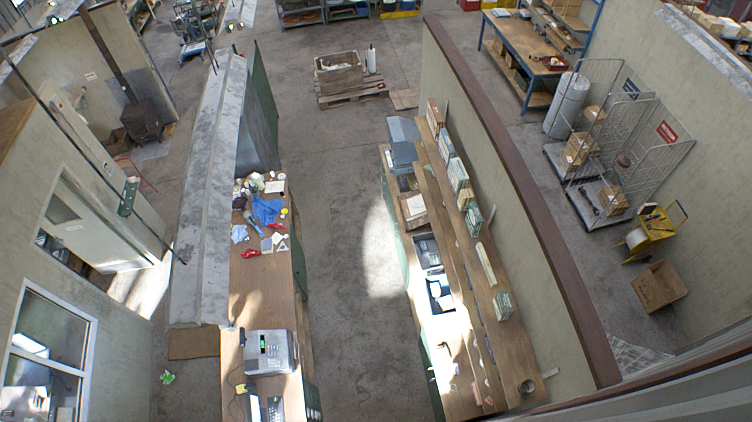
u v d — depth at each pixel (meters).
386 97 6.114
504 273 2.263
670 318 3.758
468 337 2.608
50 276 2.457
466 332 2.630
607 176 4.890
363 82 5.997
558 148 5.140
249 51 7.243
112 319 3.207
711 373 0.349
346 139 5.572
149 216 4.365
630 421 0.283
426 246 3.413
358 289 4.213
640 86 3.859
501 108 5.899
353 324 3.980
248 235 3.554
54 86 2.700
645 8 3.412
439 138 2.780
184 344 3.843
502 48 6.289
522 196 1.878
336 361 3.752
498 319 2.086
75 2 2.365
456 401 2.684
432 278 3.226
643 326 3.743
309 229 4.691
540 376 1.890
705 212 3.214
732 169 2.787
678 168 3.522
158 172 5.385
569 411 0.731
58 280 2.546
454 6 8.103
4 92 4.336
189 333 3.918
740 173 2.699
